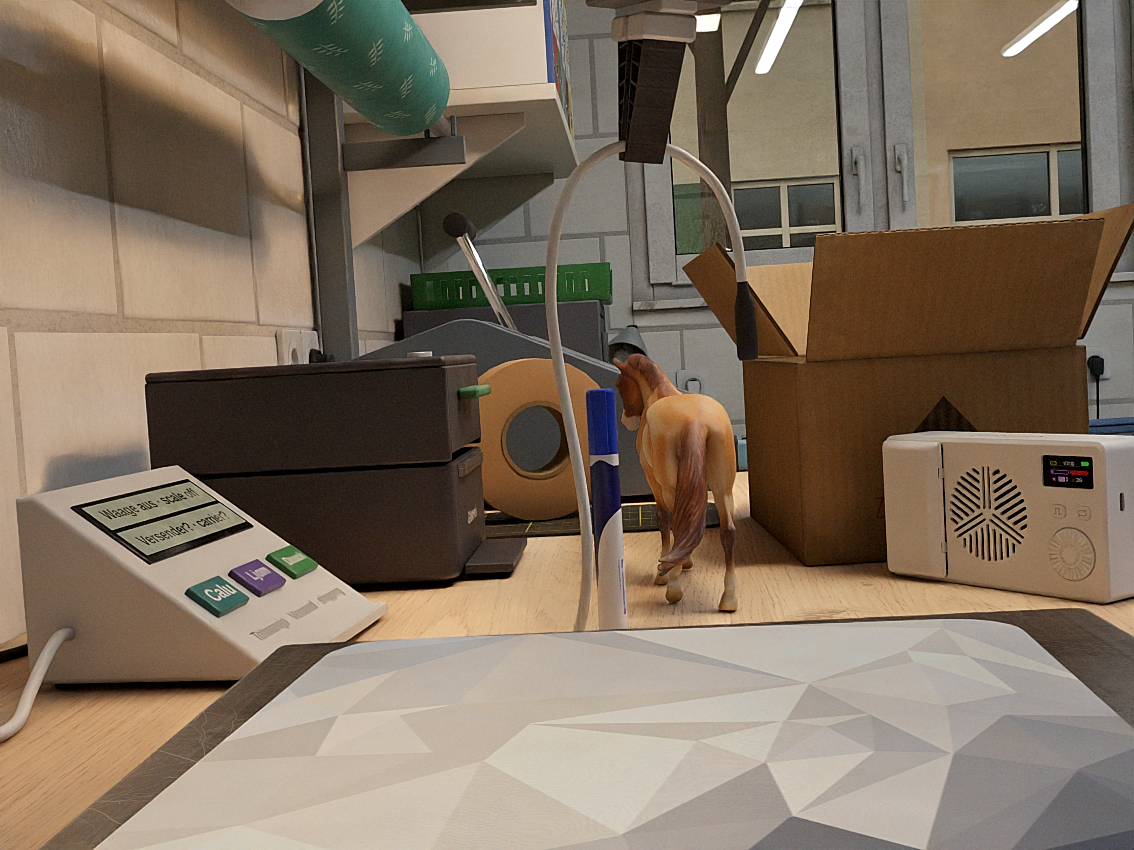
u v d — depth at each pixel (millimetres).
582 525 634
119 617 672
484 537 1075
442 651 494
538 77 1804
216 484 923
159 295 1146
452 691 434
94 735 595
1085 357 912
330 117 1662
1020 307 890
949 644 458
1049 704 379
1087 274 876
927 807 303
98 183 1029
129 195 1090
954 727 363
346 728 397
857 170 3421
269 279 1494
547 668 458
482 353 1355
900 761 337
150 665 671
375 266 2116
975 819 294
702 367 3429
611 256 3424
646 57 630
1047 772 322
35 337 907
